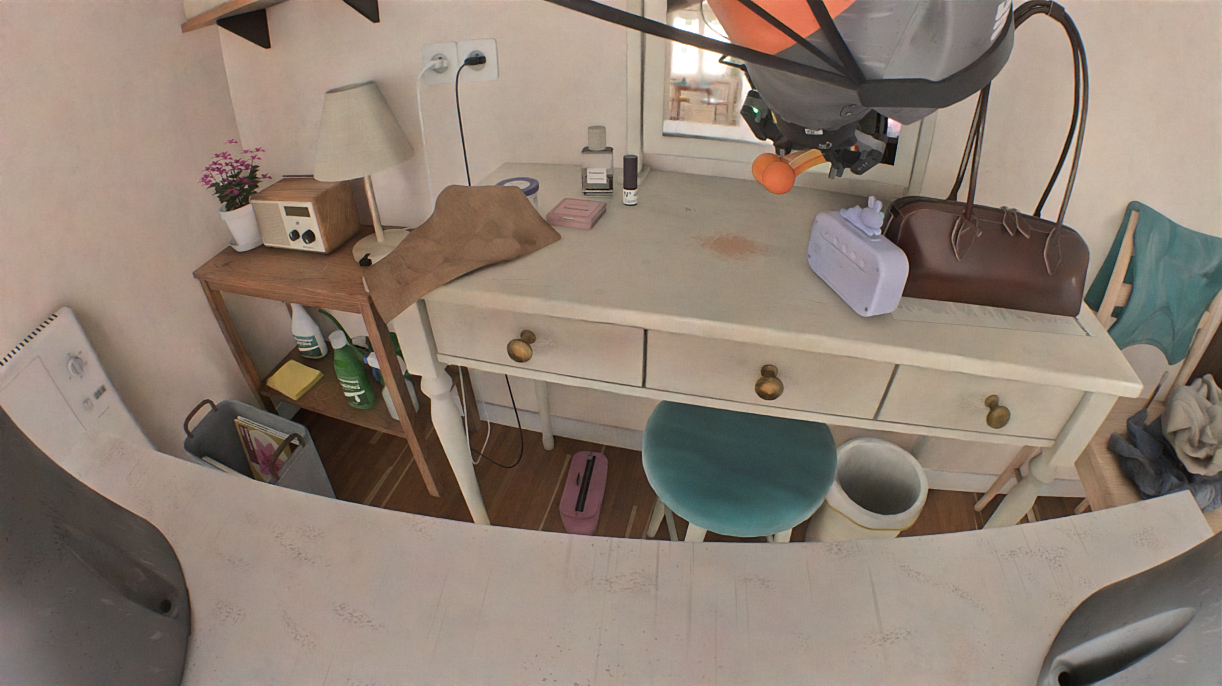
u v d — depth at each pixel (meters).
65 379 0.607
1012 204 0.742
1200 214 0.572
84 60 0.558
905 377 0.525
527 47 0.815
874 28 0.182
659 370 0.605
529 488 1.238
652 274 0.589
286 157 1.069
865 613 0.247
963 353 0.463
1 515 0.113
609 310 0.535
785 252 0.635
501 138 0.932
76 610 0.139
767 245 0.650
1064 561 0.245
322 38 0.868
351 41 0.863
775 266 0.605
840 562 0.277
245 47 0.905
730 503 0.682
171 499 0.295
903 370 0.520
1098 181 0.650
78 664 0.125
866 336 0.490
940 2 0.144
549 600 0.265
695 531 0.779
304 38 0.873
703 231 0.682
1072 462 0.510
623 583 0.274
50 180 0.561
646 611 0.260
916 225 0.512
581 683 0.225
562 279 0.582
